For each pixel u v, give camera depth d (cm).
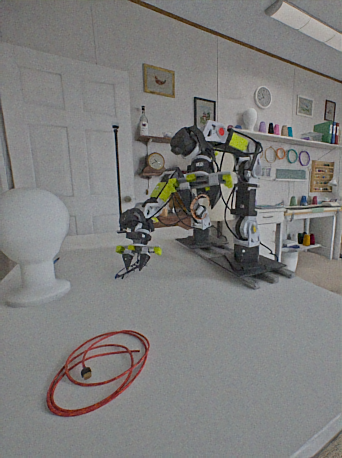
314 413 28.9
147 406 29.8
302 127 315.3
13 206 50.2
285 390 32.1
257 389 32.2
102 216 193.1
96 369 35.8
